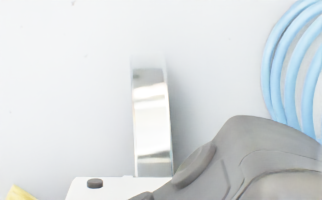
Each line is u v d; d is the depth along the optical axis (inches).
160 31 12.91
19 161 13.19
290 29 11.79
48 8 12.73
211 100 13.19
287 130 5.45
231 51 13.05
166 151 10.11
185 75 13.08
